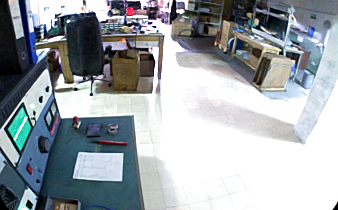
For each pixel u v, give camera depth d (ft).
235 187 5.082
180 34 15.803
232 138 7.068
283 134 7.366
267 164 5.870
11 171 1.207
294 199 4.392
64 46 8.661
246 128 7.657
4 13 1.263
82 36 7.178
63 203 1.647
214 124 7.775
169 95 9.550
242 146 6.690
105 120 3.118
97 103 8.409
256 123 8.007
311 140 6.775
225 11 23.147
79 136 2.702
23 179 1.369
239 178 5.386
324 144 6.659
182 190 4.980
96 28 7.176
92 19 6.899
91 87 8.936
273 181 5.172
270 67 9.992
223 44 17.953
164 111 8.319
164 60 13.959
